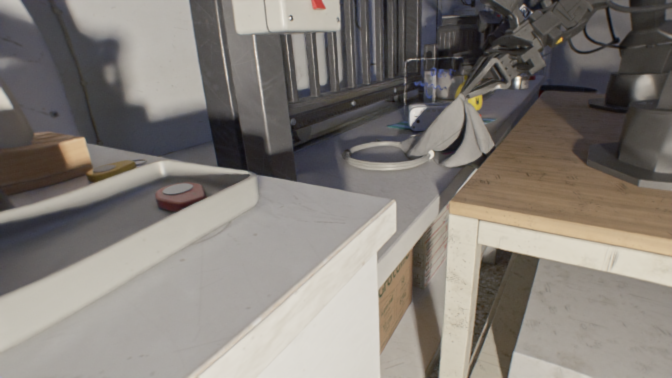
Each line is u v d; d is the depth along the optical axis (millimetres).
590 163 490
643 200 384
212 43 514
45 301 133
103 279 150
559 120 766
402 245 378
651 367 551
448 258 437
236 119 548
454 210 412
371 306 251
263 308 146
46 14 529
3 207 216
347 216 219
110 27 595
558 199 401
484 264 1257
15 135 294
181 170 269
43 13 526
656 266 322
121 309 147
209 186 259
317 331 194
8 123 291
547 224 362
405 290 800
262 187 273
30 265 176
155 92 685
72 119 451
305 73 1058
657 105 441
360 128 861
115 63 612
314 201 243
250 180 227
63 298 137
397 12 1111
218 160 595
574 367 548
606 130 673
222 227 214
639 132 450
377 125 882
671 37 776
